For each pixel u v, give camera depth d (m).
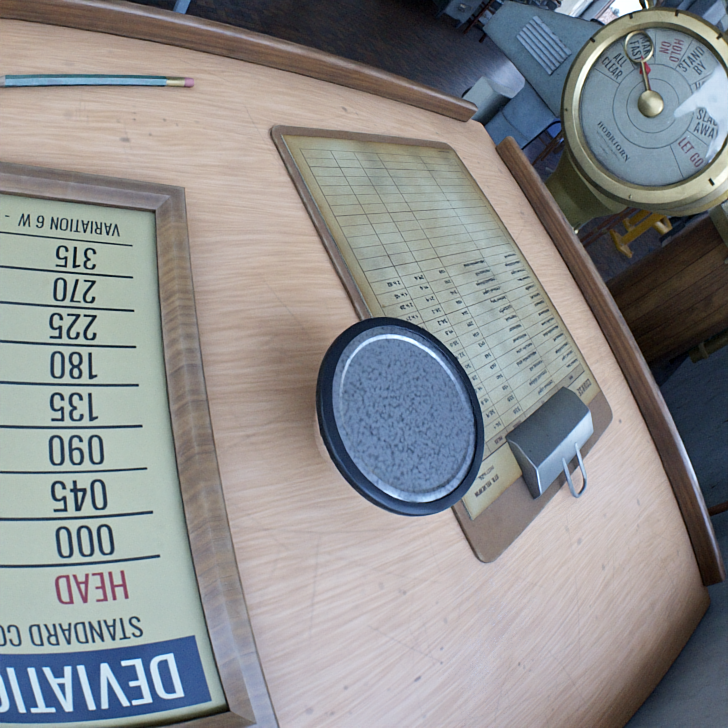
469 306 0.316
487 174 0.480
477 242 0.374
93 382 0.165
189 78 0.307
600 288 0.419
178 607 0.128
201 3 2.238
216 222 0.253
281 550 0.163
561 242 0.459
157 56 0.315
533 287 0.380
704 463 0.725
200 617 0.129
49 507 0.129
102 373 0.169
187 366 0.183
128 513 0.142
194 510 0.150
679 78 0.553
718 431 0.856
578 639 0.186
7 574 0.106
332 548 0.173
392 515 0.196
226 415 0.190
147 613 0.121
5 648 0.088
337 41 2.776
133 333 0.187
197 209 0.251
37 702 0.080
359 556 0.176
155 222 0.225
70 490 0.136
